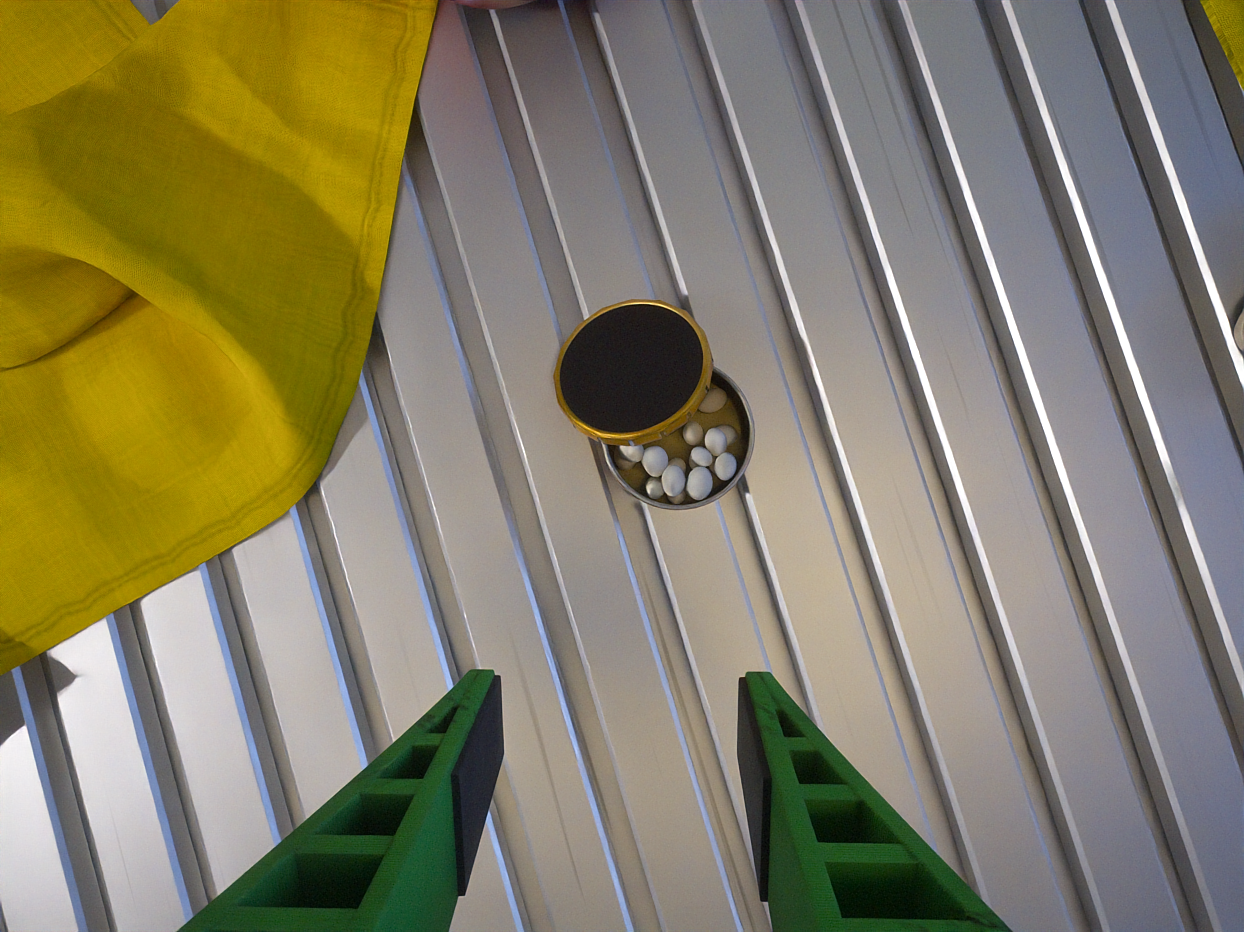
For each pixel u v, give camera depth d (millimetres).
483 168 263
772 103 264
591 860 250
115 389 255
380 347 272
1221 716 252
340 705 253
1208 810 249
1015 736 263
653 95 264
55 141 234
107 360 257
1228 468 255
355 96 263
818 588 254
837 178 274
